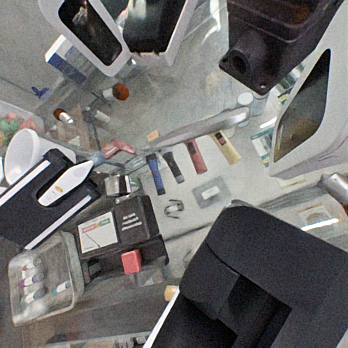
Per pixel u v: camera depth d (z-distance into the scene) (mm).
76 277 195
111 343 448
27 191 165
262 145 365
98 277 180
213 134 381
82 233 180
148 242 159
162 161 697
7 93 1059
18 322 223
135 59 203
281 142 103
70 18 159
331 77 52
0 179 344
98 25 176
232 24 125
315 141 57
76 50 217
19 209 168
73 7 154
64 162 168
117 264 179
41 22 893
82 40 179
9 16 825
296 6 91
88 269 175
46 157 160
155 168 452
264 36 111
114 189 164
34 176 163
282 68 122
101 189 196
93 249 167
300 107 77
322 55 61
